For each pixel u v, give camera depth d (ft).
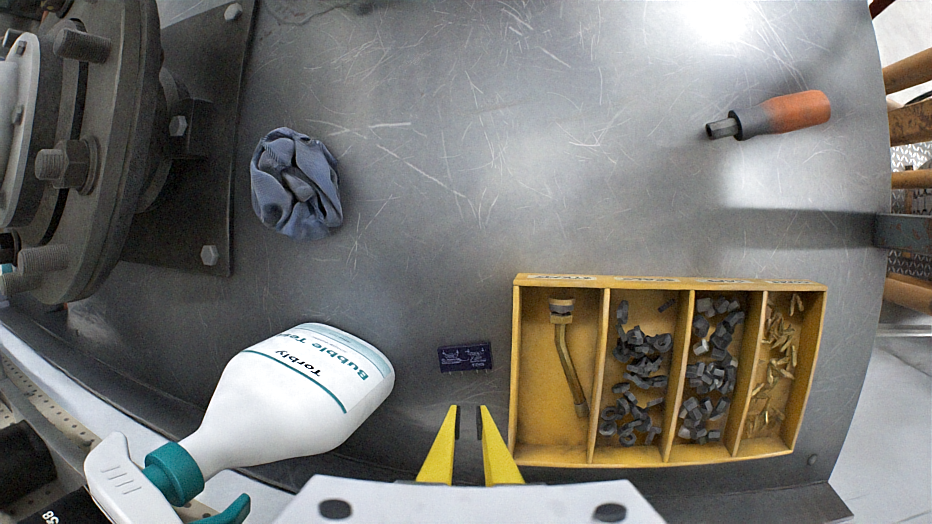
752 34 0.885
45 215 0.760
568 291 1.080
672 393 0.989
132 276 1.468
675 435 1.054
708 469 1.051
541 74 1.042
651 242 1.032
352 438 1.289
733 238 0.978
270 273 1.283
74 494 0.550
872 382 1.894
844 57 0.804
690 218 1.001
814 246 0.917
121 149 0.759
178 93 1.180
